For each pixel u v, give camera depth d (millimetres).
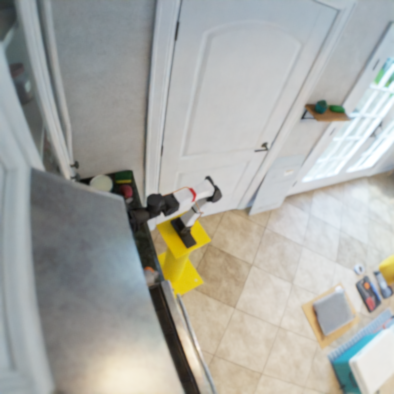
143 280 473
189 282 2169
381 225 2965
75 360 272
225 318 2054
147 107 1236
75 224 413
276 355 1921
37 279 299
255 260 2402
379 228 2928
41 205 371
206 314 2049
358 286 2377
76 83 969
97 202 489
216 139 1645
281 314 2139
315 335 2053
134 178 1580
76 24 750
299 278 2366
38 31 479
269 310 2147
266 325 2065
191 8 853
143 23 851
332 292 2321
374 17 1059
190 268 2241
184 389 983
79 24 755
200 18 905
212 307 2091
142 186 1799
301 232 2670
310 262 2484
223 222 2573
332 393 1746
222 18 931
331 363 1889
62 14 693
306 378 1820
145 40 922
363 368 1563
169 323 1112
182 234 1445
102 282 392
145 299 447
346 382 1697
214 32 992
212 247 2404
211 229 2507
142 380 331
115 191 1492
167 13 829
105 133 1279
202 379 1010
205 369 1173
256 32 1037
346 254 2612
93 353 300
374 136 2280
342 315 2150
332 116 1598
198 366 1043
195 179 1961
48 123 613
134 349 359
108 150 1390
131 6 771
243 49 1108
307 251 2551
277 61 1228
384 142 2713
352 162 2816
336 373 1822
